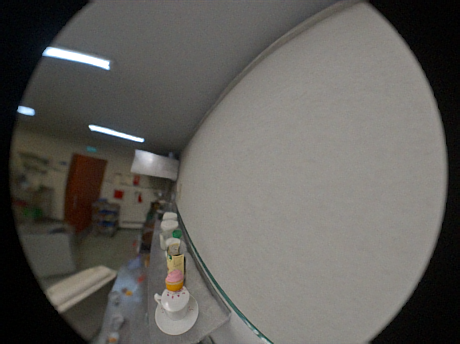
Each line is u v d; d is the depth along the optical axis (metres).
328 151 0.106
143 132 1.182
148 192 2.296
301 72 0.143
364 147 0.061
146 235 0.879
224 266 0.228
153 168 1.400
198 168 0.615
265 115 0.230
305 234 0.109
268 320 0.072
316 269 0.074
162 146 1.807
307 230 0.109
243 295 0.143
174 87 0.522
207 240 0.341
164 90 0.534
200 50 0.290
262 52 0.256
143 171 1.278
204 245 0.354
